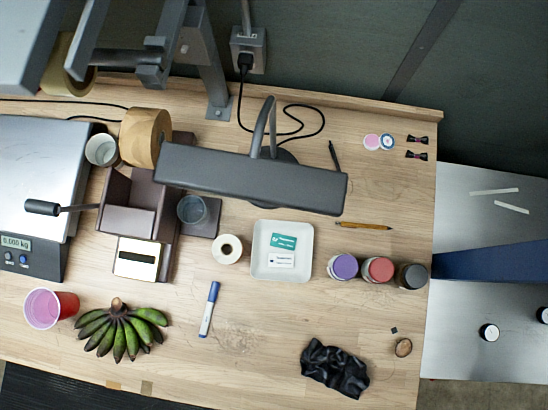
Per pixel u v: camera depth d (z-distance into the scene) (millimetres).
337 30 712
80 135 836
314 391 807
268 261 861
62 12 297
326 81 920
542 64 685
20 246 825
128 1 689
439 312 956
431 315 954
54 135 837
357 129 939
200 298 853
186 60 647
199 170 487
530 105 849
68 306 786
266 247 877
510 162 1247
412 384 807
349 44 752
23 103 965
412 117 933
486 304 958
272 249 876
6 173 817
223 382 812
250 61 748
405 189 906
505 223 1005
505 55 684
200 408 1607
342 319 841
